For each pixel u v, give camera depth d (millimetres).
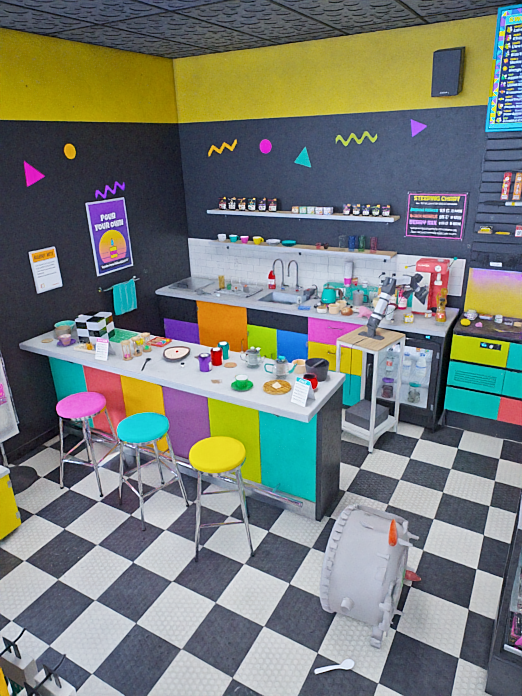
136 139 4580
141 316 5027
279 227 4878
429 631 2526
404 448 3991
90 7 2969
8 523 3156
